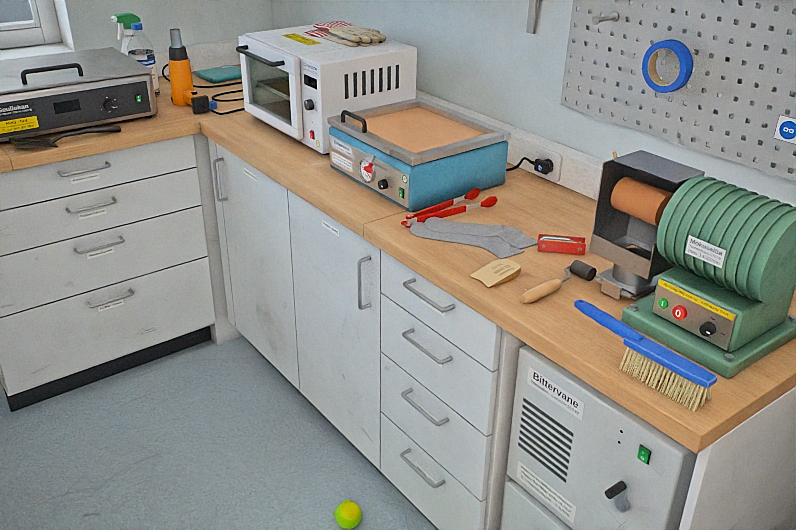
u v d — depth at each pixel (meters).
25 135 2.299
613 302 1.556
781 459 1.507
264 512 2.233
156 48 2.955
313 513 2.231
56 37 2.851
